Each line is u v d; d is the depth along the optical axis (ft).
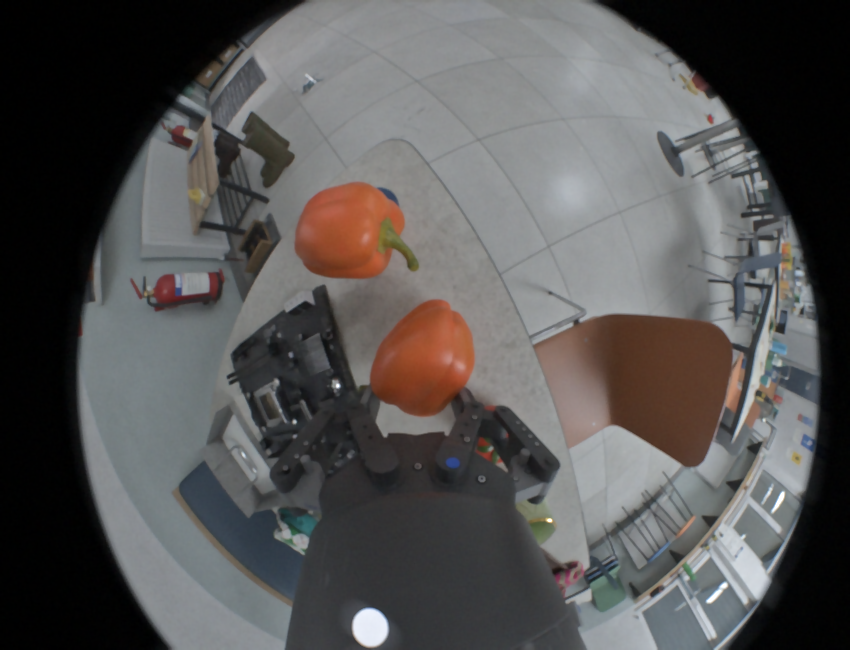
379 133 1.785
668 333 0.838
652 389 1.145
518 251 2.547
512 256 2.578
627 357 1.352
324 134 1.628
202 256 1.322
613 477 4.195
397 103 1.516
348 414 0.336
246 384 0.653
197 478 0.827
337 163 1.945
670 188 1.468
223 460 0.691
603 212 2.150
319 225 0.280
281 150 1.350
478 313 0.578
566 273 2.612
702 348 0.564
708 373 0.545
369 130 1.736
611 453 3.855
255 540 1.169
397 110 1.592
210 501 0.873
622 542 4.664
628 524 5.104
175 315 0.914
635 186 1.770
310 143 1.659
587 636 2.516
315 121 1.434
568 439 1.890
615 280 2.563
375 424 0.293
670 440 0.995
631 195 1.881
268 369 0.627
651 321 0.966
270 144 1.069
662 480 4.709
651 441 1.246
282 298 0.548
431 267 0.535
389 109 1.567
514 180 2.139
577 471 3.987
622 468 4.098
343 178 0.417
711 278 1.989
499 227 2.435
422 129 1.802
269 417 0.694
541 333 1.588
